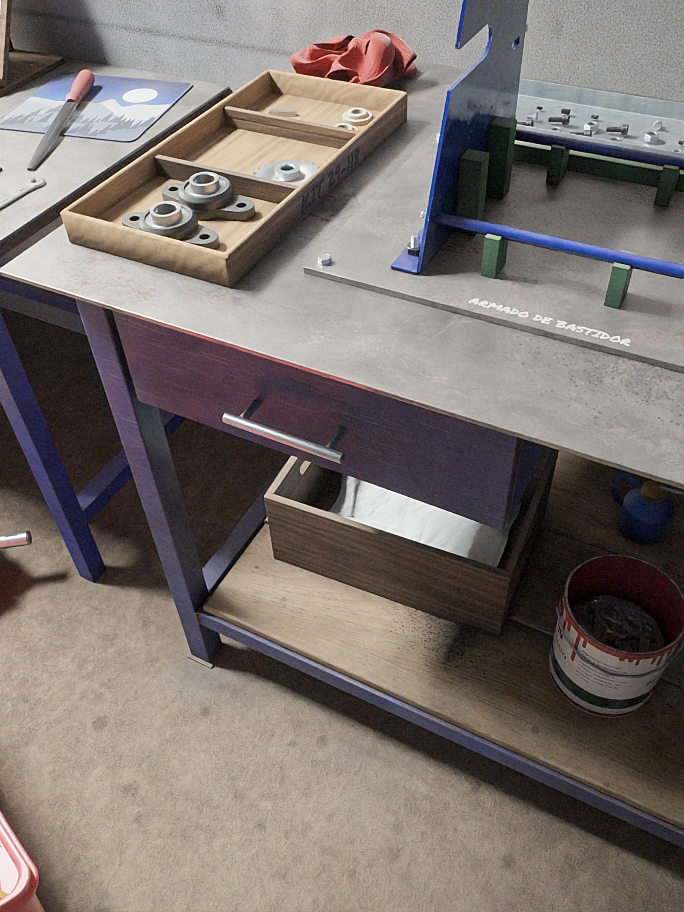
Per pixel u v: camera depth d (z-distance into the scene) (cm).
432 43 128.8
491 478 83.0
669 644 109.9
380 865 128.0
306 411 90.1
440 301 82.8
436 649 132.1
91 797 137.3
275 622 136.8
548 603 137.4
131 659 155.5
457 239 91.0
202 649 150.6
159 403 103.0
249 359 88.8
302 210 95.7
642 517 141.1
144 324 93.6
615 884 124.8
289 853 129.8
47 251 94.0
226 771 139.5
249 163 106.0
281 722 145.4
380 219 94.7
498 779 136.8
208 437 197.8
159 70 157.2
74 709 148.7
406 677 128.8
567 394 73.4
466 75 80.3
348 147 101.5
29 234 121.4
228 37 145.3
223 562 148.6
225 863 129.1
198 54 150.6
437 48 128.9
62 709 148.8
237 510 180.9
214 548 173.7
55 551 174.7
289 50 141.4
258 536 150.0
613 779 116.3
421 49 130.3
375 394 83.0
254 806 135.2
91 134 138.6
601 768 117.4
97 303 86.7
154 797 136.8
